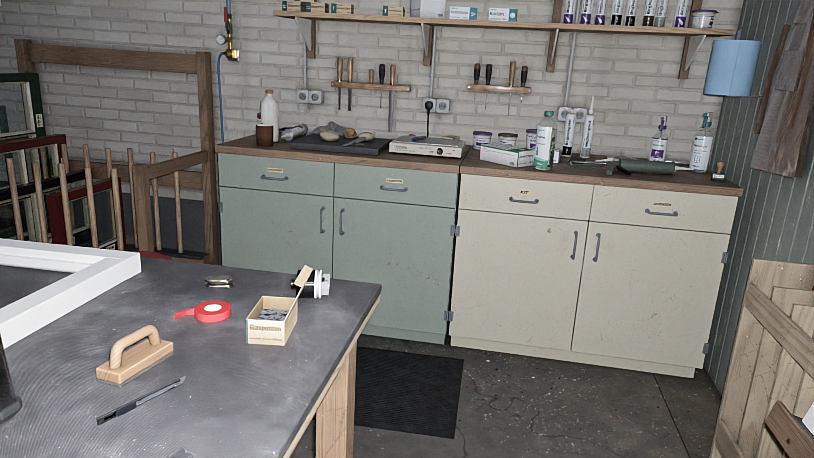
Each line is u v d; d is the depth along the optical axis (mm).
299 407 844
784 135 2037
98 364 929
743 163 2581
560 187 2529
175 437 768
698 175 2633
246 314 1125
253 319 1005
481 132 3067
